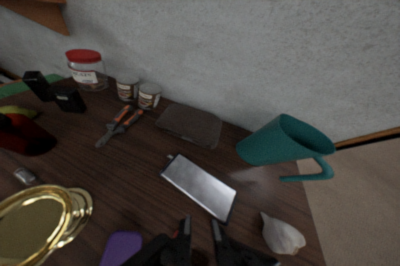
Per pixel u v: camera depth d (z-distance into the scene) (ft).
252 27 0.937
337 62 0.880
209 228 0.825
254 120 1.523
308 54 0.913
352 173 3.852
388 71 0.812
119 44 1.569
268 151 1.001
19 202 0.569
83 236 0.710
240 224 0.867
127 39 1.469
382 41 0.741
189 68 1.396
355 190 3.432
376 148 4.974
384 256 2.456
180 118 1.391
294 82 1.072
